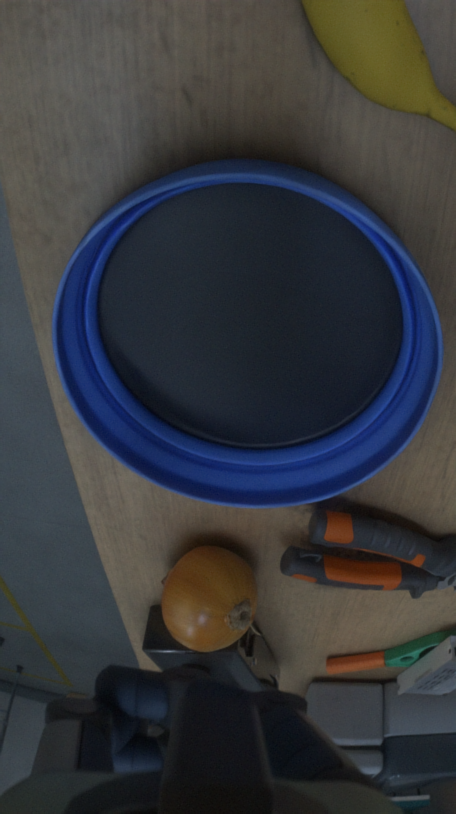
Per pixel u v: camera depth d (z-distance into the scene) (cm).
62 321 25.1
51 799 7.6
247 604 36.3
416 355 25.5
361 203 19.9
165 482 30.7
